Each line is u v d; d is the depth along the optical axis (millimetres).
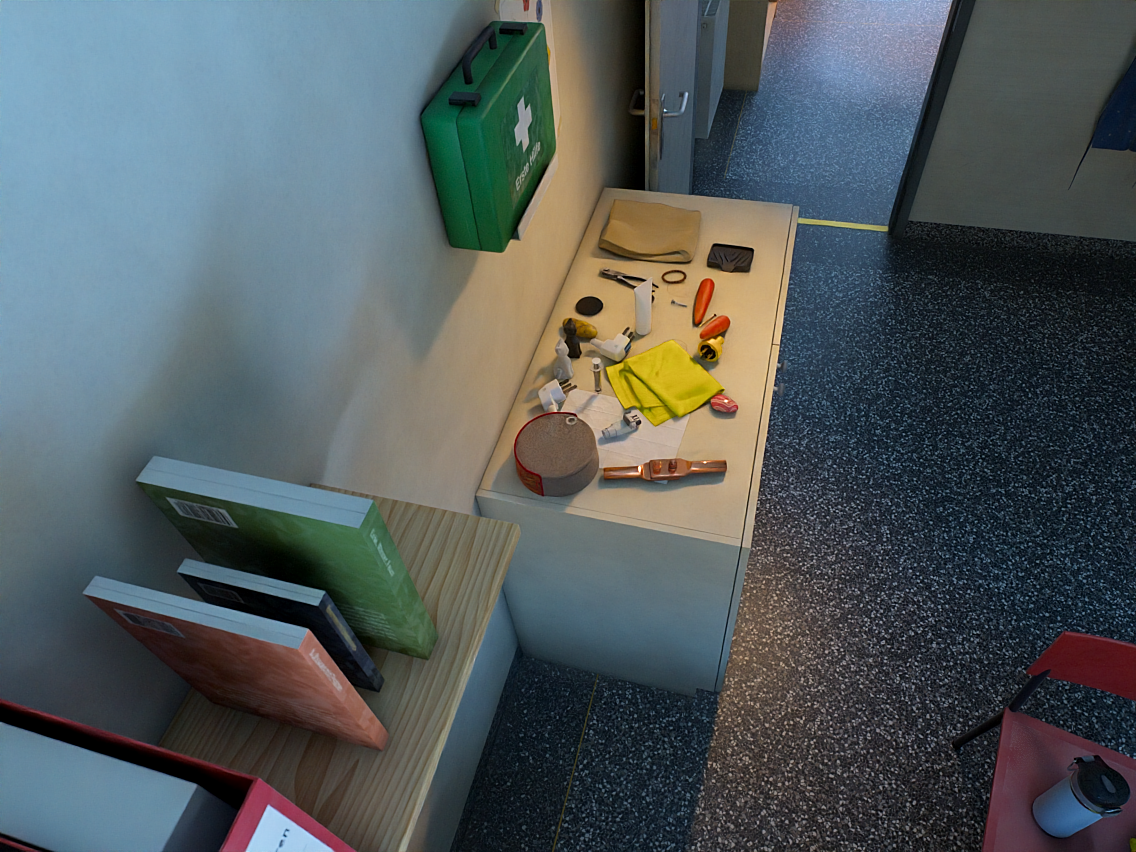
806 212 3702
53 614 677
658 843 2016
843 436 2823
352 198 1038
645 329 1977
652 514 1639
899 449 2766
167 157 720
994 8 2740
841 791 2062
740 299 2051
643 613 1924
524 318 1857
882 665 2271
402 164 1156
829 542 2546
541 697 2288
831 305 3273
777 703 2223
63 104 610
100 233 662
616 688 2288
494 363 1699
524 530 1768
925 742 2125
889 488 2663
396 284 1198
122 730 780
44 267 616
